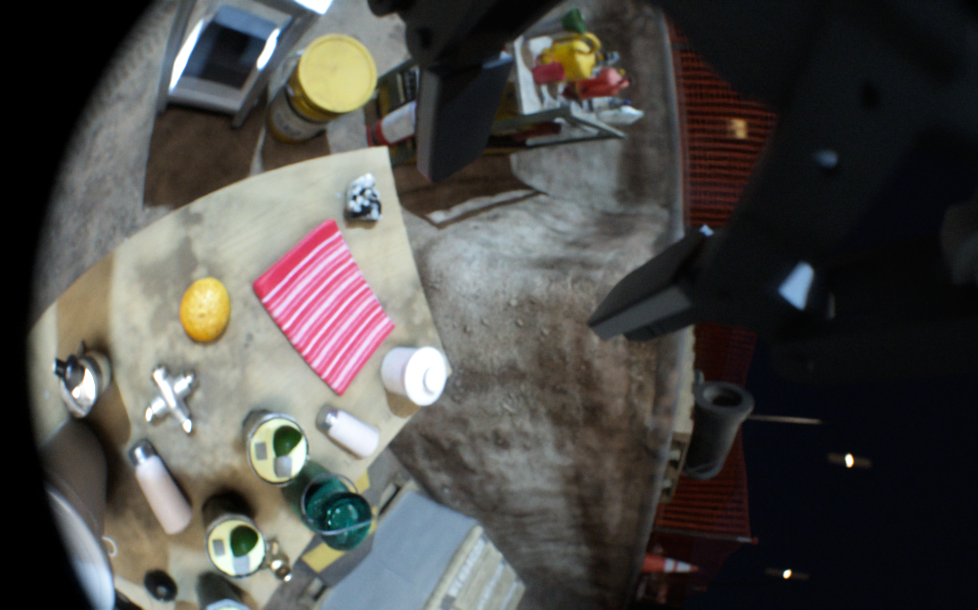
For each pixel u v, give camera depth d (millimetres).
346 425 392
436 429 1396
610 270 1121
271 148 618
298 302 330
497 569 1352
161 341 138
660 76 1877
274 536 269
